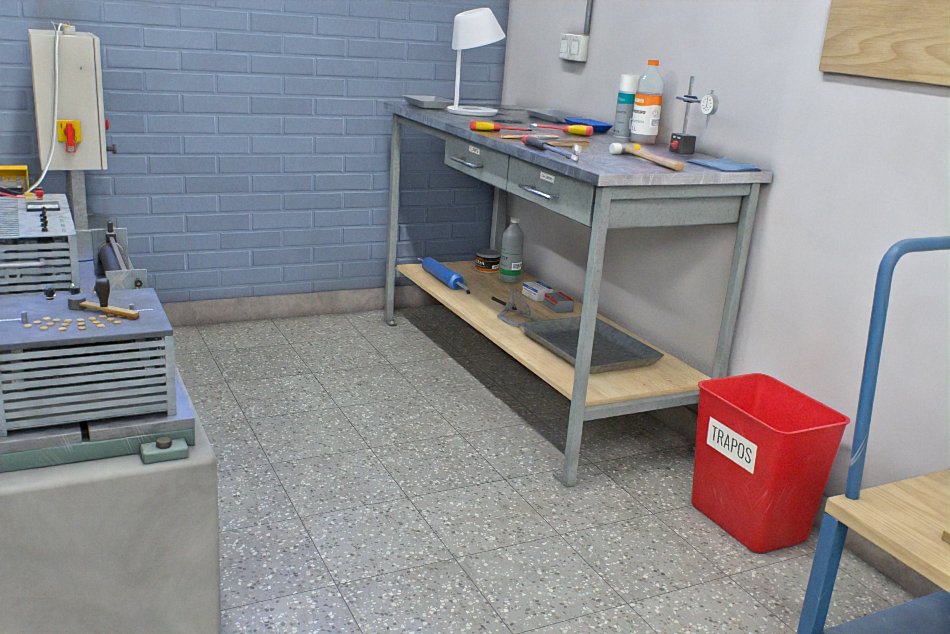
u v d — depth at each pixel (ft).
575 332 9.922
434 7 11.648
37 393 5.090
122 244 8.032
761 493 7.286
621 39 9.942
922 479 5.850
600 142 9.135
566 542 7.431
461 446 8.924
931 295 6.767
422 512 7.707
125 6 10.051
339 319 12.204
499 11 12.069
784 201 8.001
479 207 12.917
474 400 9.999
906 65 6.729
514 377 10.715
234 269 11.600
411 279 11.576
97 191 10.553
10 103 9.859
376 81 11.625
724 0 8.463
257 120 11.111
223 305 11.664
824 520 5.559
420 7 11.565
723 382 7.992
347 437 8.927
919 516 5.388
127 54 10.219
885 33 6.868
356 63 11.431
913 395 6.979
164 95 10.537
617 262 10.361
